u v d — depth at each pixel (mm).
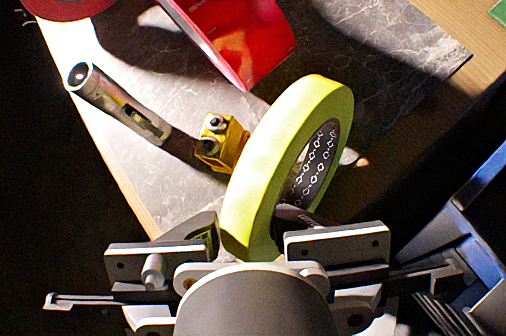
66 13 402
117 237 1358
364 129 310
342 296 147
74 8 403
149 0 414
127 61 394
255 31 247
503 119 984
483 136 964
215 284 124
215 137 289
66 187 1484
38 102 1676
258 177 191
